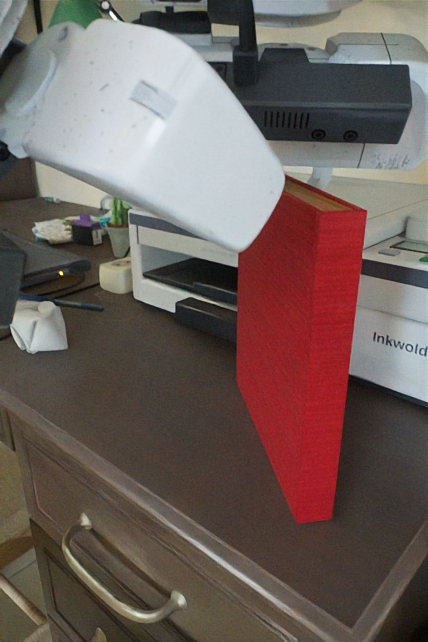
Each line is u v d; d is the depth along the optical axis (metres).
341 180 0.741
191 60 0.158
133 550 0.446
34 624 1.074
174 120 0.159
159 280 0.662
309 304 0.284
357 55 0.298
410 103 0.241
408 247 0.471
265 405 0.400
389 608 0.293
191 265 0.706
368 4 0.800
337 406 0.307
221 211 0.180
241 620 0.364
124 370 0.538
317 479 0.327
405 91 0.244
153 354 0.572
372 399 0.483
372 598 0.289
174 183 0.165
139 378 0.522
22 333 0.547
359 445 0.418
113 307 0.706
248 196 0.185
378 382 0.483
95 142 0.160
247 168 0.180
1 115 0.221
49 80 0.204
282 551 0.319
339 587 0.295
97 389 0.502
